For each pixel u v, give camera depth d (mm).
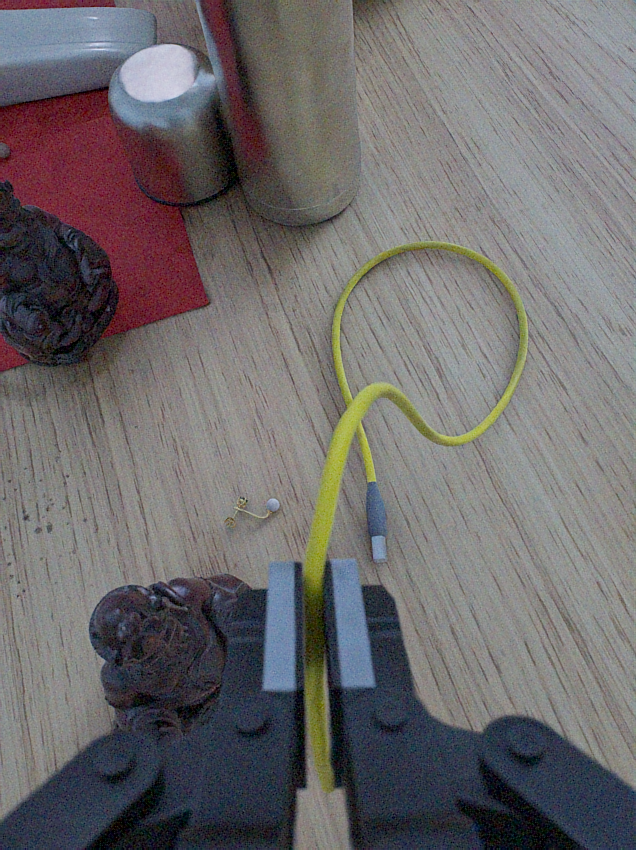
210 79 365
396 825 83
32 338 334
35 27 448
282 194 371
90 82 450
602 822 88
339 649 117
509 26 449
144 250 398
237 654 122
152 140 366
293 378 354
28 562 326
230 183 408
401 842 80
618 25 439
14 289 336
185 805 96
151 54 371
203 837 82
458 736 106
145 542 324
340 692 110
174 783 99
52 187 427
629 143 398
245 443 341
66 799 92
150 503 332
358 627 122
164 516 329
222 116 376
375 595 137
